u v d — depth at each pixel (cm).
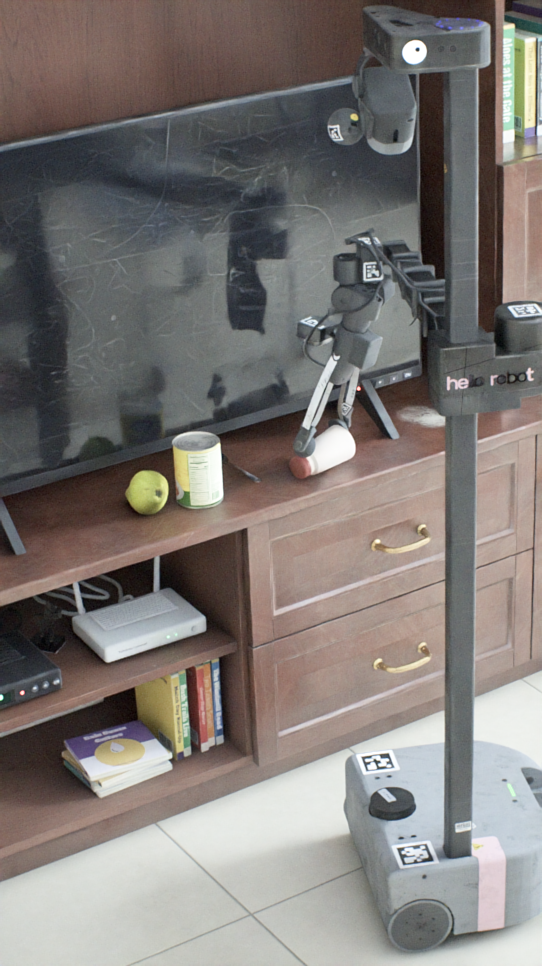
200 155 303.2
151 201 301.1
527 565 350.0
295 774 340.9
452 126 242.8
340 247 324.4
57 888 312.7
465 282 251.9
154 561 330.9
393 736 350.9
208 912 305.8
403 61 236.7
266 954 295.8
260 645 321.7
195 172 303.8
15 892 312.0
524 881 293.0
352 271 304.7
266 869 315.8
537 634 357.9
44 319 297.8
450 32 236.1
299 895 309.1
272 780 339.4
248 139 307.1
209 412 321.1
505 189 328.6
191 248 308.2
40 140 286.9
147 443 316.4
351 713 338.3
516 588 350.5
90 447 310.5
